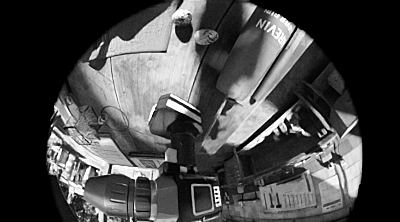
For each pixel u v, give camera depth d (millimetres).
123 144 246
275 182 1477
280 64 64
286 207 1068
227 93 106
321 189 526
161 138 259
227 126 245
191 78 118
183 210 80
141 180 75
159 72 96
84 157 1414
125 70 67
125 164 395
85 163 1819
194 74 112
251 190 2089
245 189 2303
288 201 1070
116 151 266
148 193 68
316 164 700
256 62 57
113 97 99
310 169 802
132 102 130
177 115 131
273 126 1173
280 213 1144
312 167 769
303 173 908
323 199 435
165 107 113
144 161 343
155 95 134
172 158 120
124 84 89
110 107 115
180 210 78
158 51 62
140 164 369
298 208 827
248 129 1531
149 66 80
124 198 51
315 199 573
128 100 122
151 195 70
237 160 1896
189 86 132
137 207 55
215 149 365
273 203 1375
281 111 1079
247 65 64
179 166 113
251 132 1620
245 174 2017
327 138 325
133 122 178
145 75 92
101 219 342
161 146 299
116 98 105
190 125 151
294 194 994
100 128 148
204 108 184
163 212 68
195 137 168
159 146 297
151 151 320
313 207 558
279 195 1294
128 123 175
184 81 122
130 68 69
